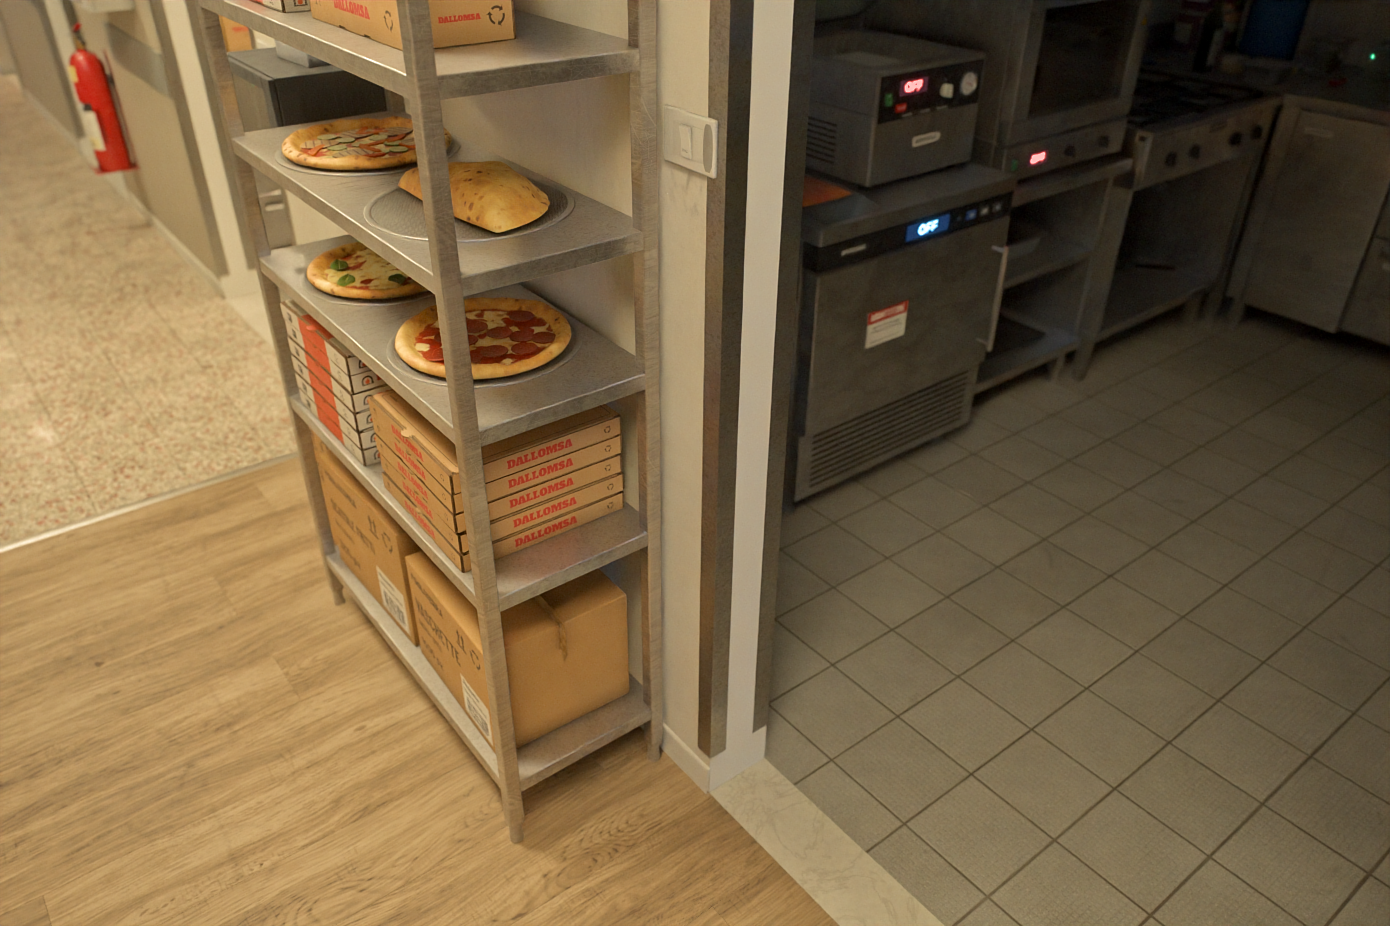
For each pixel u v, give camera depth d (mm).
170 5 3639
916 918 1869
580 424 1777
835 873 1946
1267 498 3038
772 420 1720
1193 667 2430
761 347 1628
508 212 1540
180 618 2542
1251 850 2000
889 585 2677
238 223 4093
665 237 1594
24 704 2294
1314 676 2408
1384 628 2554
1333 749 2220
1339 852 1999
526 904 1885
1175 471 3161
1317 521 2941
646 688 2063
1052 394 3574
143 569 2704
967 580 2698
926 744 2219
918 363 2880
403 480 1854
